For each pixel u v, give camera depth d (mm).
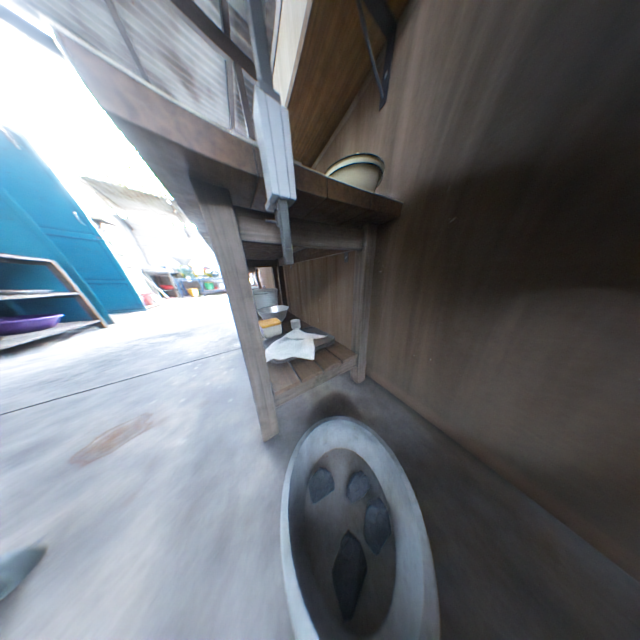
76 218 2247
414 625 281
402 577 325
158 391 819
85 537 425
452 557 356
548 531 401
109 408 753
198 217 456
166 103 215
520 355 375
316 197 345
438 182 431
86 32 1897
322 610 306
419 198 470
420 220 476
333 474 450
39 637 349
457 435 525
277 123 243
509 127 345
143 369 1023
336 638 289
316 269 1084
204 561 362
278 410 653
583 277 308
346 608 302
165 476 490
